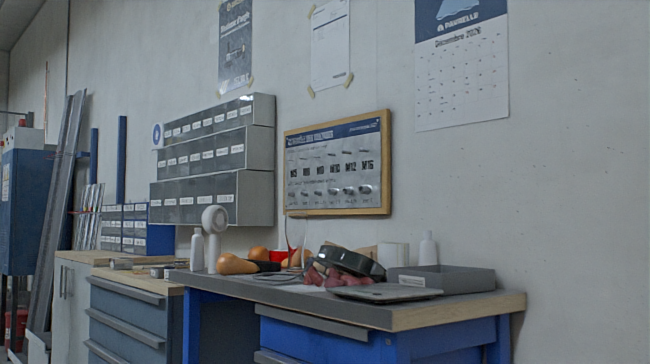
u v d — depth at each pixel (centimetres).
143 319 198.6
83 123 432.5
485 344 134.5
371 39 171.8
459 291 120.1
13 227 430.1
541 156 125.0
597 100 115.5
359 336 108.6
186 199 235.5
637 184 108.6
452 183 144.5
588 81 117.2
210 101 258.5
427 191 151.2
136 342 203.1
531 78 127.8
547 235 123.0
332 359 118.9
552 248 122.0
